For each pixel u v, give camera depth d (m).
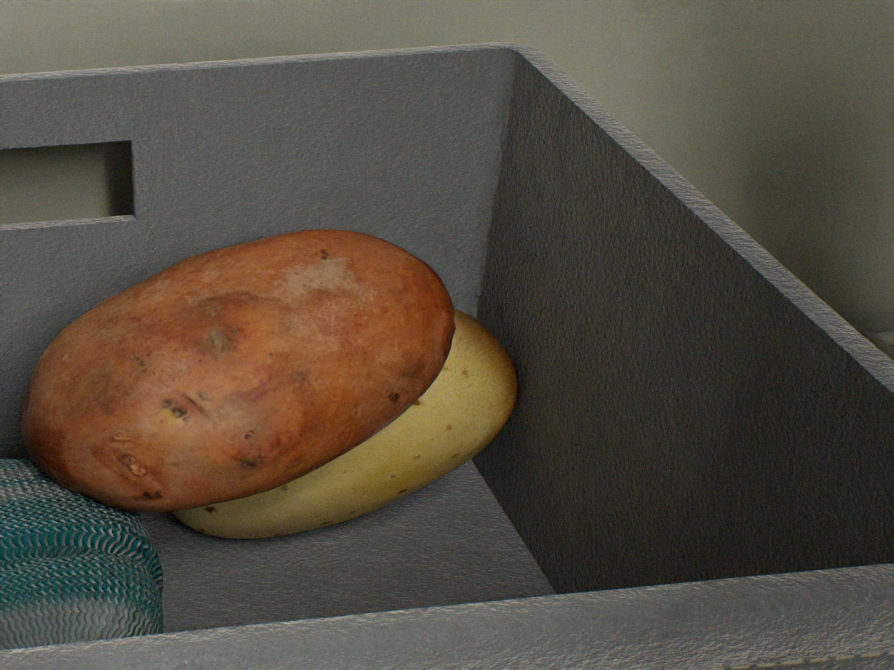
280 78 0.467
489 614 0.259
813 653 0.267
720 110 0.549
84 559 0.404
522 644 0.257
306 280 0.415
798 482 0.344
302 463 0.411
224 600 0.468
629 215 0.409
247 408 0.401
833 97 0.554
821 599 0.261
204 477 0.404
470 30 0.516
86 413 0.405
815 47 0.542
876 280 0.601
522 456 0.485
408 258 0.430
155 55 0.502
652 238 0.398
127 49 0.500
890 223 0.588
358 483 0.459
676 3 0.524
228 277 0.417
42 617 0.392
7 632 0.390
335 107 0.474
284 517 0.466
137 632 0.399
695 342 0.381
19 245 0.484
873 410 0.317
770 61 0.542
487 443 0.474
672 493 0.397
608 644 0.260
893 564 0.267
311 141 0.478
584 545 0.447
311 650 0.253
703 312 0.377
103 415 0.403
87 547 0.411
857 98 0.556
